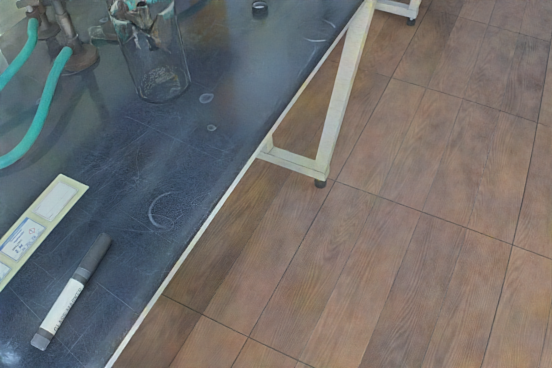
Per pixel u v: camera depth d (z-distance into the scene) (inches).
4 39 30.12
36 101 25.68
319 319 50.18
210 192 21.01
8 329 17.36
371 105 69.81
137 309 17.93
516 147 63.57
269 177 62.36
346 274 53.26
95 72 26.91
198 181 21.41
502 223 56.16
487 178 60.50
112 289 18.29
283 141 66.17
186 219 20.17
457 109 68.60
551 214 56.52
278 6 30.09
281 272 53.85
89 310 17.77
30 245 19.62
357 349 47.92
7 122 24.76
